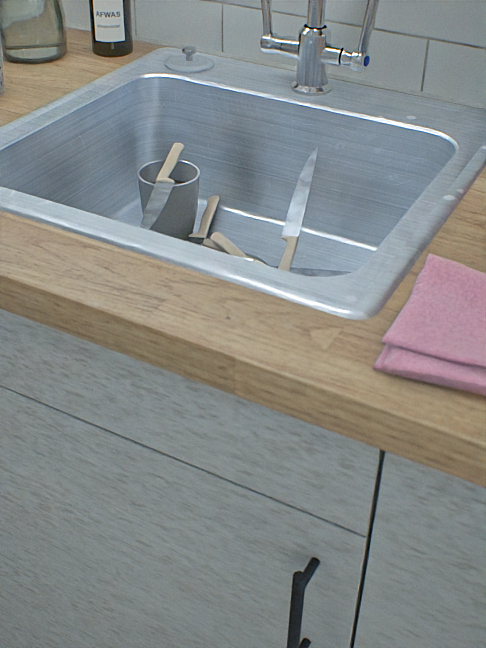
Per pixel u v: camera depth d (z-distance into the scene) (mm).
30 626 1184
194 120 1172
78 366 825
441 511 691
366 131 1058
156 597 977
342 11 1111
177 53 1229
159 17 1250
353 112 1058
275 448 748
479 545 689
